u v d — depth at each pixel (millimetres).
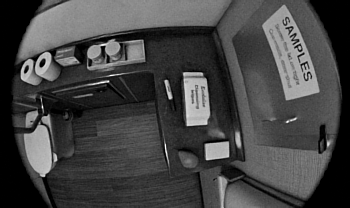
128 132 1329
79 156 1201
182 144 545
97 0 341
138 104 1390
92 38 517
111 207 1151
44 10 267
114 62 526
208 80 607
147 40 598
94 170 1204
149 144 1340
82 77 528
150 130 1364
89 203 1114
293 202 235
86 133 1258
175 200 1270
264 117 385
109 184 1202
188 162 479
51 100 673
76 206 1069
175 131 550
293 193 259
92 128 1278
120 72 557
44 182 990
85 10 363
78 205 1078
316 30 166
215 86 607
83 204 1095
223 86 613
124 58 536
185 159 485
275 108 336
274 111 341
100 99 880
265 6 300
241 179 525
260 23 329
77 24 412
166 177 1304
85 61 541
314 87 205
